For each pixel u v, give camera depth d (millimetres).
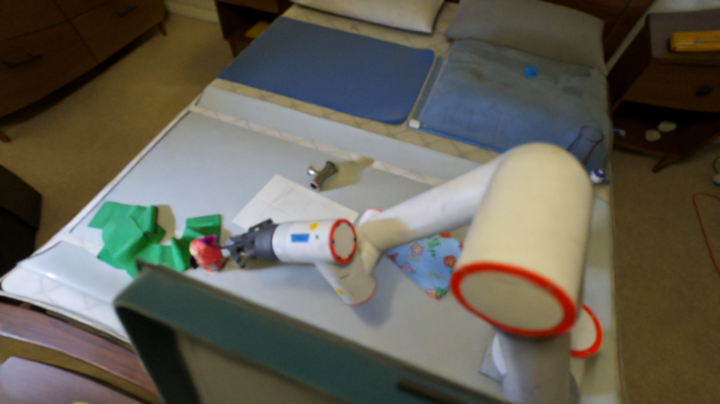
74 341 917
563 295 307
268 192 1110
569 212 351
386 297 932
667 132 1949
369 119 1328
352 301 715
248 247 746
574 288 318
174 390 531
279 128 1280
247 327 343
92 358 895
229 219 1051
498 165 458
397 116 1320
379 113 1343
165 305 349
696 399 1334
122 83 2234
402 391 316
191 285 370
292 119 1310
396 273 973
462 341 877
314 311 904
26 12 1809
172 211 1059
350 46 1594
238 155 1197
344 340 344
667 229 1756
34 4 1825
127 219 1018
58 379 847
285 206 1082
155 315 342
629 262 1637
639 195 1876
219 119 1294
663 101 1660
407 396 314
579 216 356
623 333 1444
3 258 1386
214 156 1190
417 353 856
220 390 526
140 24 2296
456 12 1681
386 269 978
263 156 1199
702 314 1514
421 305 924
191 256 906
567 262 323
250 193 1108
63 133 1962
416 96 1413
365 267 705
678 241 1717
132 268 943
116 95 2165
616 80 1830
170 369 503
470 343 875
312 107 1353
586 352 645
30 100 1884
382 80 1460
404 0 1627
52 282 918
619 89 1759
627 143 1887
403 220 634
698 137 1808
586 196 376
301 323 351
